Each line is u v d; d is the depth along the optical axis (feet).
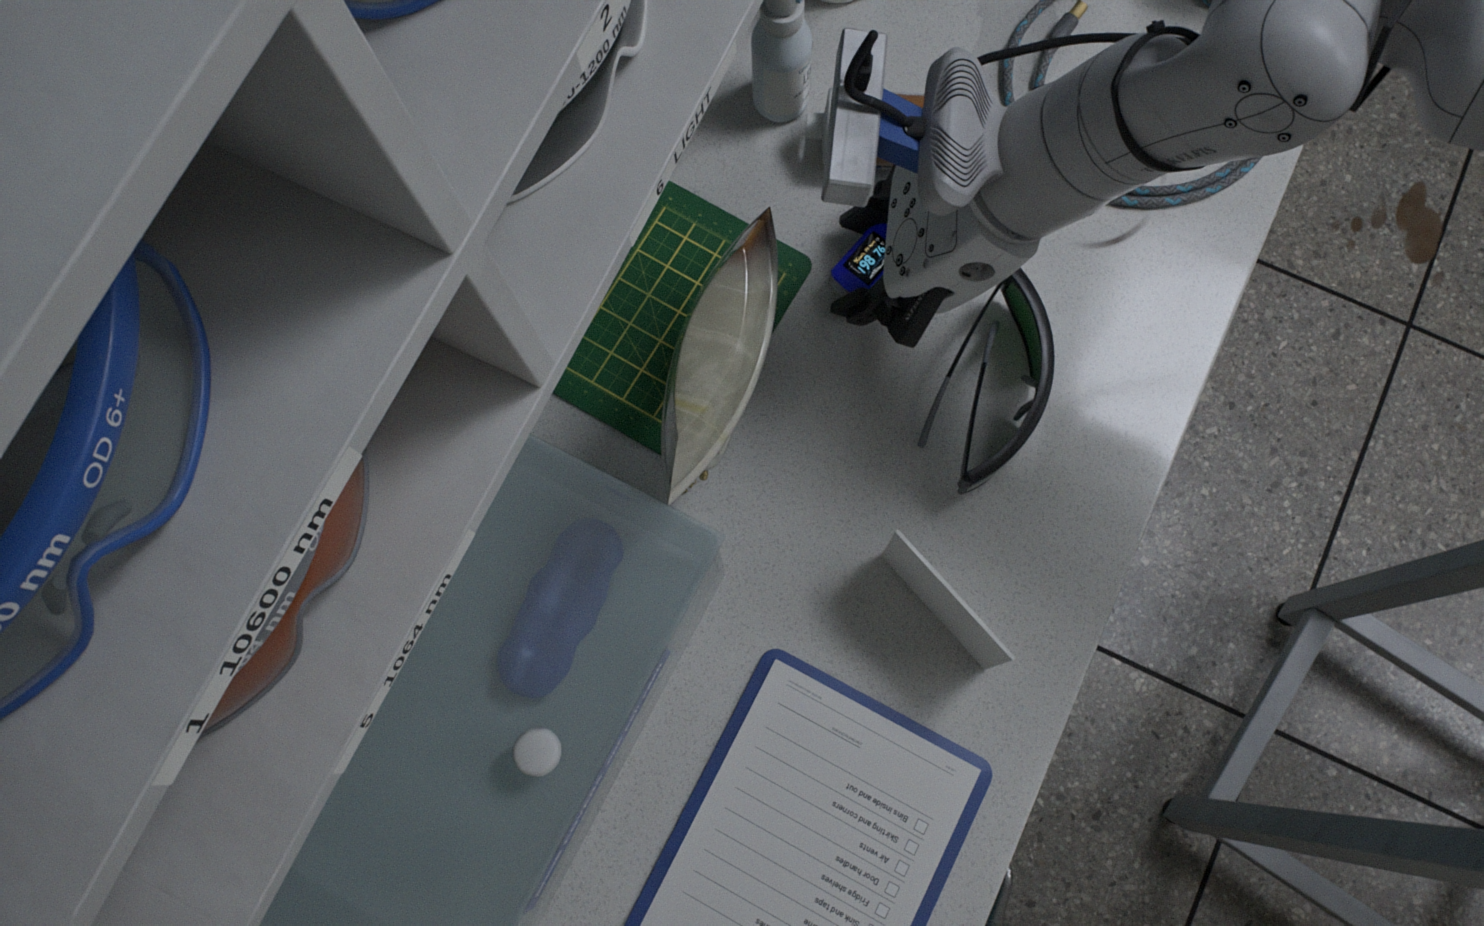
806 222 2.698
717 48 1.579
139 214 0.661
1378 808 5.167
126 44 0.659
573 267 1.506
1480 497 5.496
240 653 1.010
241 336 1.053
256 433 1.031
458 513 1.430
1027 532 2.511
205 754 1.366
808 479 2.549
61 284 0.627
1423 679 4.916
